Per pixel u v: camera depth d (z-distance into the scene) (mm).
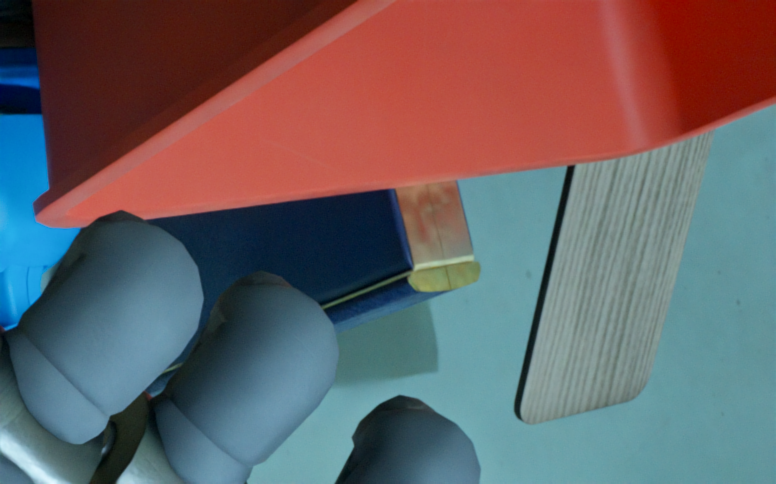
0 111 413
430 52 410
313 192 390
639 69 444
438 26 412
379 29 402
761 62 416
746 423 730
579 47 438
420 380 642
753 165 757
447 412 646
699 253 731
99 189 326
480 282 664
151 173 365
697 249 731
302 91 388
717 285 734
